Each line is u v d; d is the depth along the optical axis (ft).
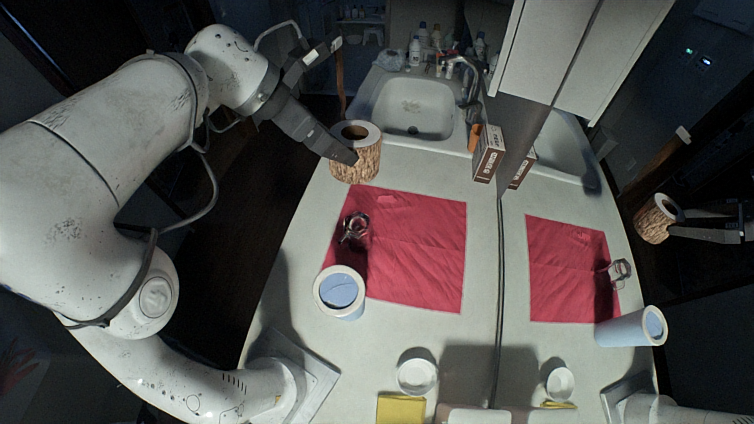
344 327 1.663
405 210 2.214
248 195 5.497
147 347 0.656
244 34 4.874
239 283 4.302
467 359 1.508
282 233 4.938
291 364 1.367
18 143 0.166
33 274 0.180
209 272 4.390
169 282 0.462
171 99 0.421
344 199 2.284
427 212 2.202
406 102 3.865
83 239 0.257
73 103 0.243
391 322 1.685
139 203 3.309
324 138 0.954
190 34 7.207
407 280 1.861
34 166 0.179
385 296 1.792
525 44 1.079
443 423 0.945
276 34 6.110
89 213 0.266
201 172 5.991
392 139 2.702
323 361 1.518
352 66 9.088
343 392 1.396
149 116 0.375
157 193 3.688
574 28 0.893
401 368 1.444
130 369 0.564
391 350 1.570
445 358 1.523
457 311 1.712
